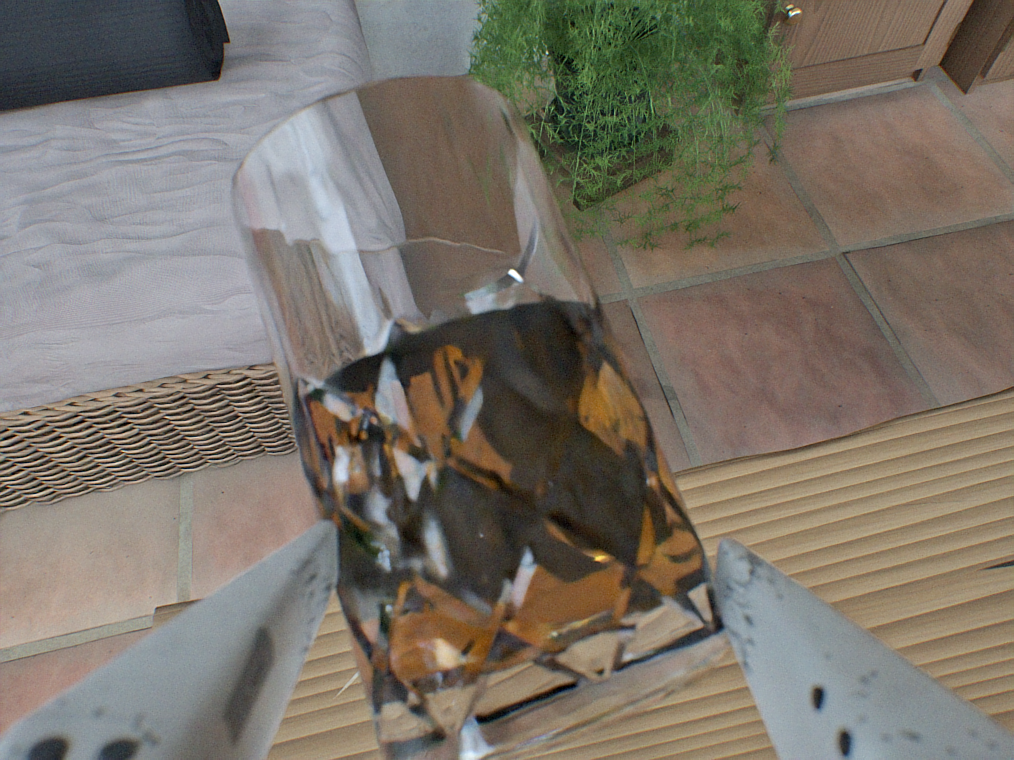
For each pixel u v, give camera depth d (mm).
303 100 1028
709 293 1351
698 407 1223
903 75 1636
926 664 501
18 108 1050
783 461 586
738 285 1357
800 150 1540
